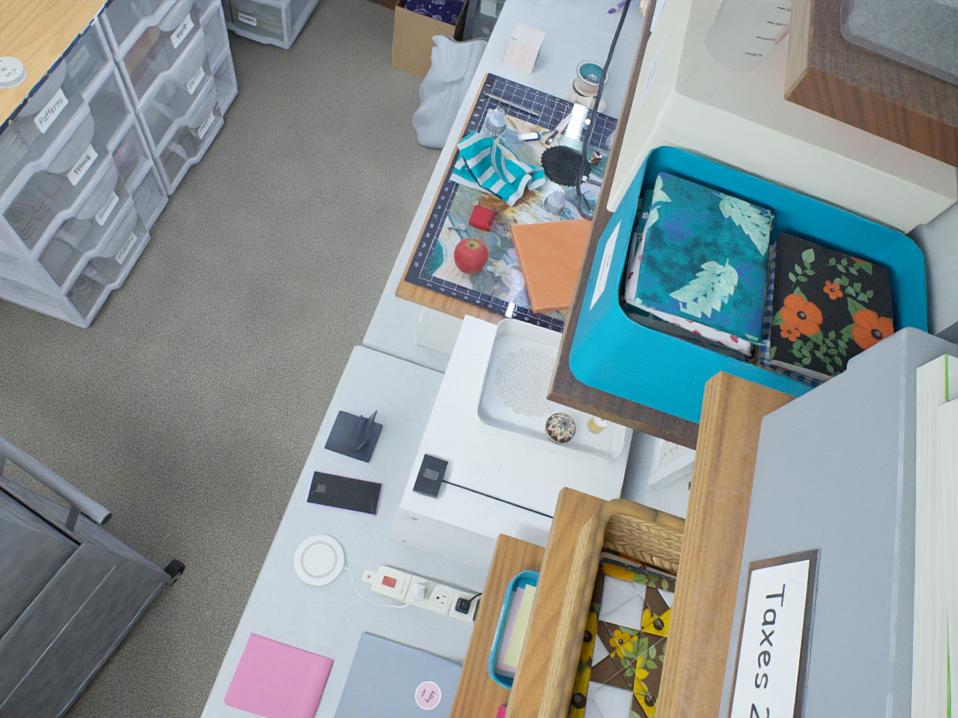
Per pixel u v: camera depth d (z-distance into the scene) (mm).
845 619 243
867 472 262
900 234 579
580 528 648
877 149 559
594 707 554
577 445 1099
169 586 1843
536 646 597
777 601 291
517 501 1047
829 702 234
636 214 586
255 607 1234
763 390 383
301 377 2192
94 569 1325
